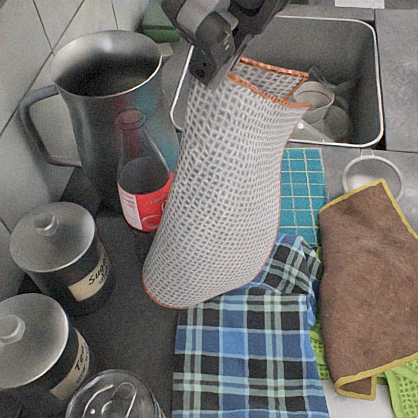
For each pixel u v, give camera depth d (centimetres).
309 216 55.4
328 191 58.0
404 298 45.9
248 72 29.6
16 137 47.6
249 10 20.9
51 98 53.9
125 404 34.2
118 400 34.4
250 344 44.6
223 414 41.8
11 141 46.7
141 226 44.7
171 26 76.5
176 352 45.4
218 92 27.8
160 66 44.5
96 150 47.9
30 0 47.4
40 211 44.4
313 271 49.6
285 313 44.1
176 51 77.3
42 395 38.1
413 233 50.7
